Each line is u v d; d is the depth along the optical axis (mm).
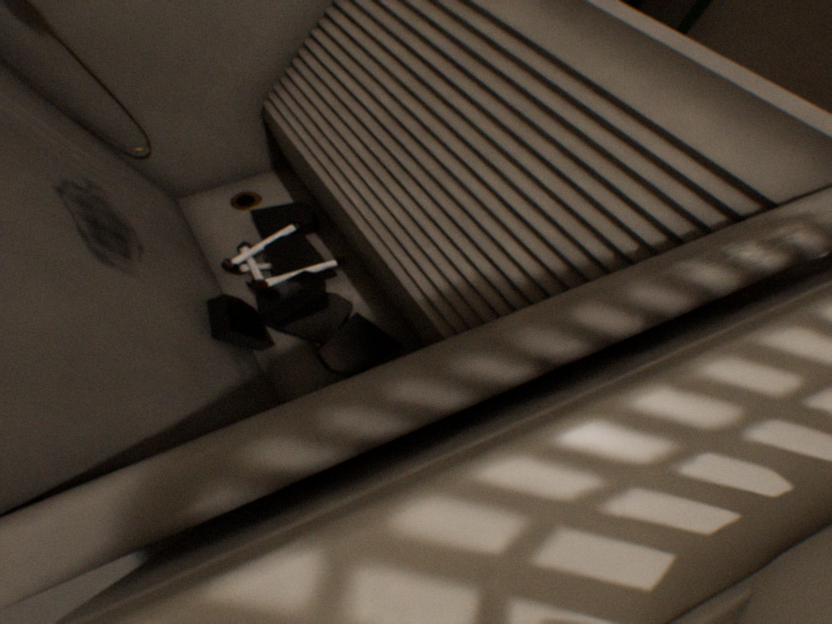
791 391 97
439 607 79
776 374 100
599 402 100
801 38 805
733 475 89
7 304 177
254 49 407
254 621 78
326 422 124
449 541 84
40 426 155
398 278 352
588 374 149
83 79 369
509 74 278
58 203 271
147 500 115
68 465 155
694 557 82
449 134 316
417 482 94
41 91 365
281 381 443
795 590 71
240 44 396
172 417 237
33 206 242
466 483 89
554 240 264
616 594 79
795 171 193
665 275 147
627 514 86
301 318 430
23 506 134
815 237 154
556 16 260
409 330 469
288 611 79
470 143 300
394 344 428
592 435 94
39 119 326
